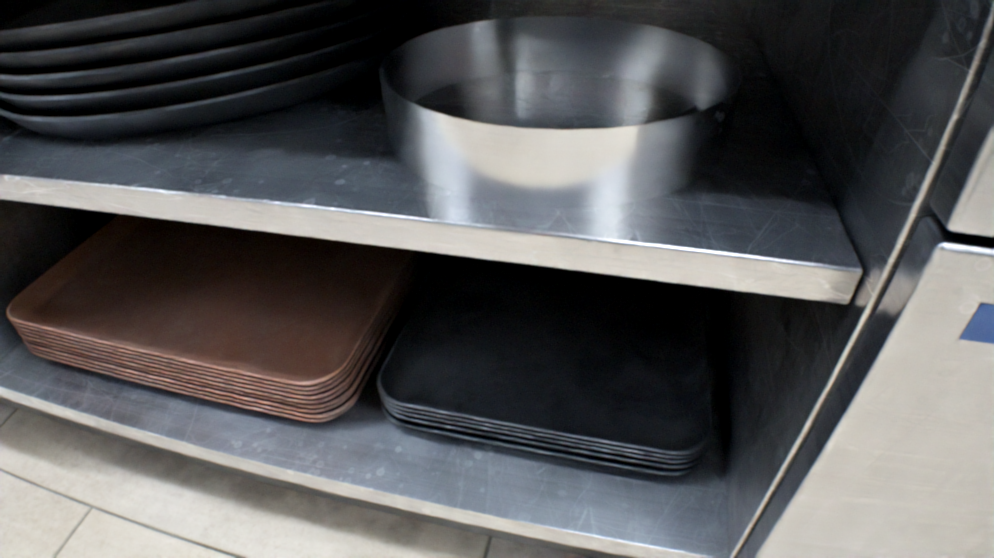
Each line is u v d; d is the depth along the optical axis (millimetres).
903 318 195
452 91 395
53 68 312
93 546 524
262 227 289
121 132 341
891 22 220
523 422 421
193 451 449
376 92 396
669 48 375
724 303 504
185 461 610
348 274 543
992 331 188
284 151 323
